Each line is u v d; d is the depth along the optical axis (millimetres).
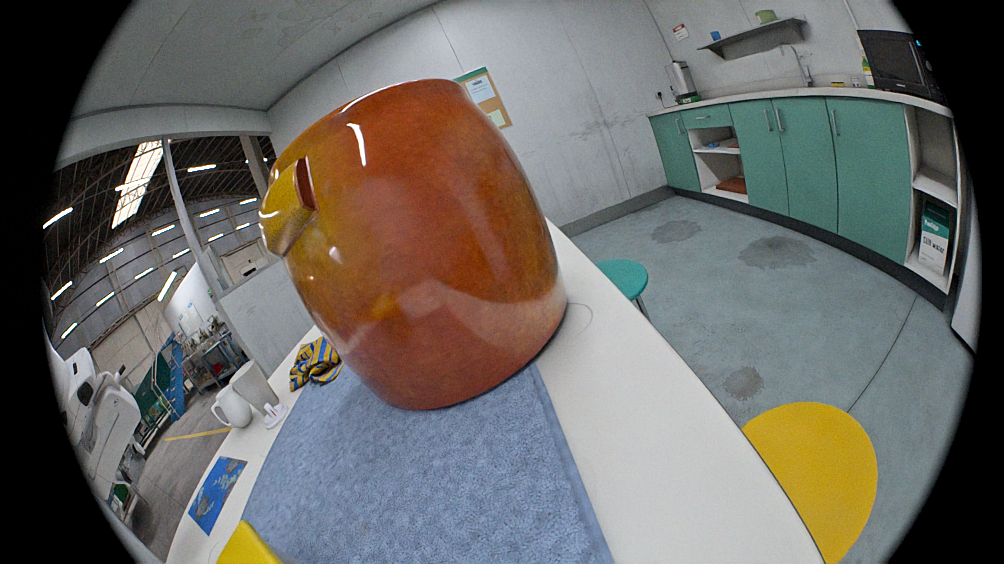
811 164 913
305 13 1135
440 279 209
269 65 1426
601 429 183
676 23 1760
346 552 131
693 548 84
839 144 657
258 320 1555
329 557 125
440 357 227
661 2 1714
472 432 222
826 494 144
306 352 480
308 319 2104
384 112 186
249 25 839
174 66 534
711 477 114
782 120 981
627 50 2156
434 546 133
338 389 369
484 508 153
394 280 199
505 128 2414
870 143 450
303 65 1781
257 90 1617
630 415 183
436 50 2081
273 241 191
